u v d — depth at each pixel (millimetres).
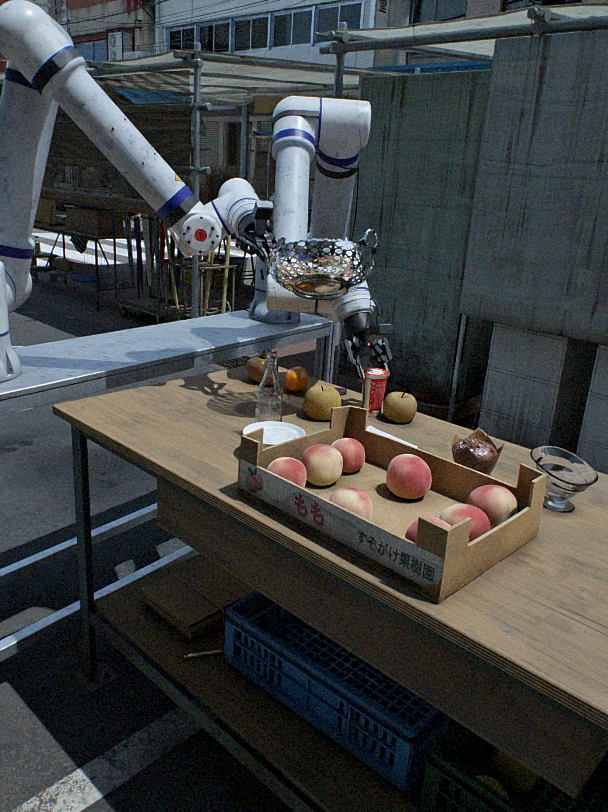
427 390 3838
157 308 5791
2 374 1659
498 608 954
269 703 1496
